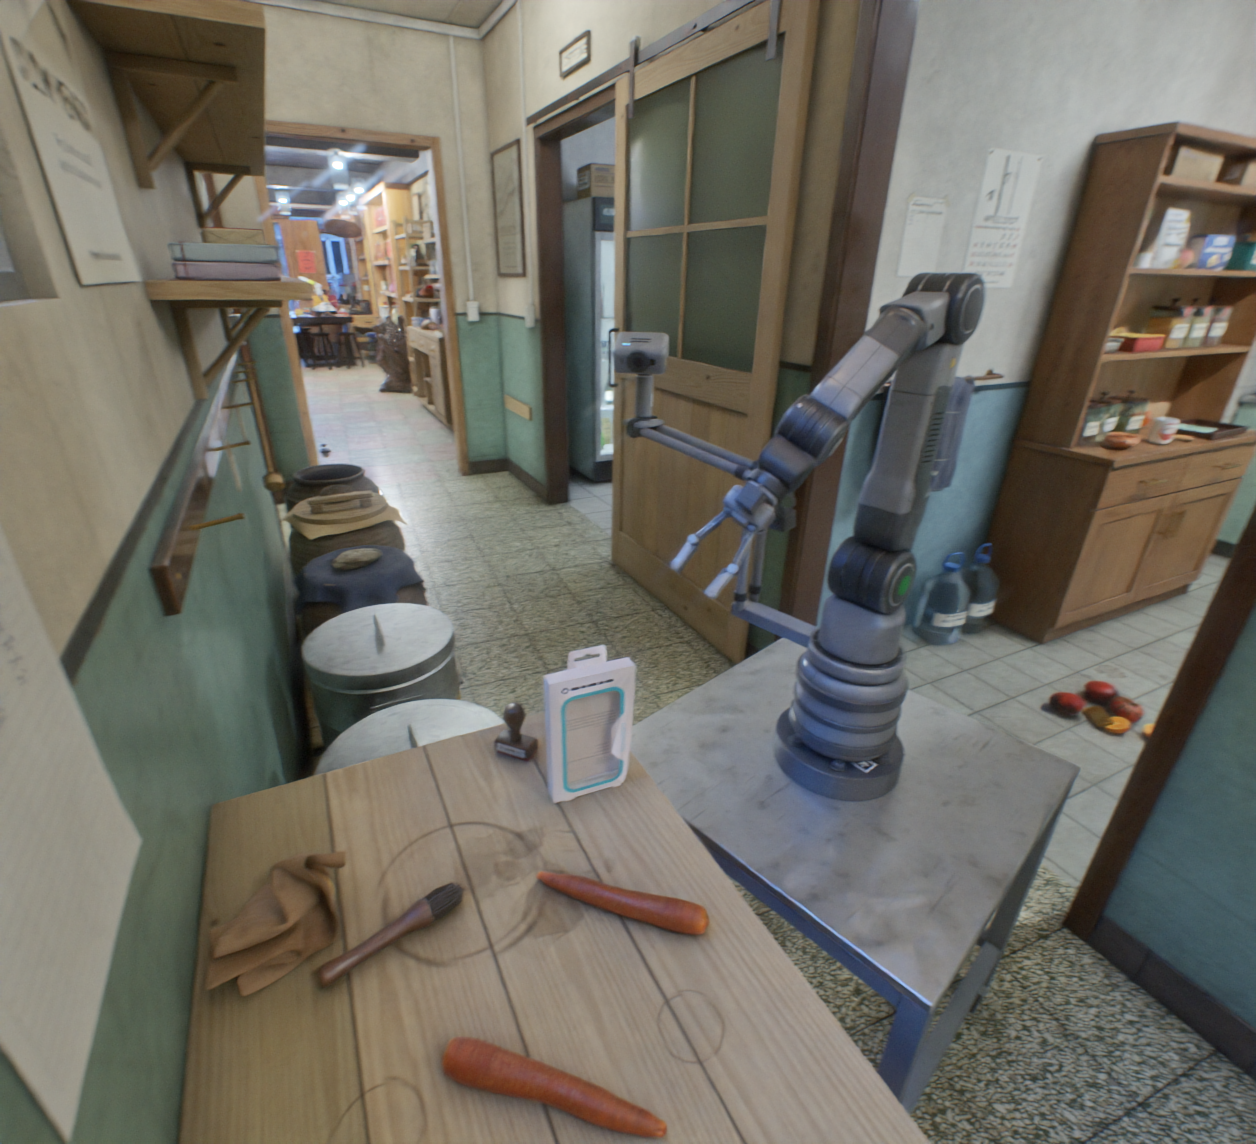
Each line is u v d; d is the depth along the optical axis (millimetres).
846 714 954
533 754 820
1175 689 1225
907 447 845
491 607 2941
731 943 592
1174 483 2622
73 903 374
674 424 2618
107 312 730
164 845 555
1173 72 2253
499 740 813
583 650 694
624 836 704
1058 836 1766
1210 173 2241
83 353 611
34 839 347
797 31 1694
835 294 1793
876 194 1721
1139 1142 1138
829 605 968
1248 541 1089
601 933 600
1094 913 1446
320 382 8912
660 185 2410
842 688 946
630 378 2862
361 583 1817
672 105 2256
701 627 2699
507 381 4629
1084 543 2486
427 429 6301
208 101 1115
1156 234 2532
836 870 877
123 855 457
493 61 3767
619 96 2524
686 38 2121
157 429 869
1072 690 2401
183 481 959
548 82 3174
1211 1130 1155
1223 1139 1143
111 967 408
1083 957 1449
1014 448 2659
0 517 385
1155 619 2919
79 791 412
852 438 2250
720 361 2275
